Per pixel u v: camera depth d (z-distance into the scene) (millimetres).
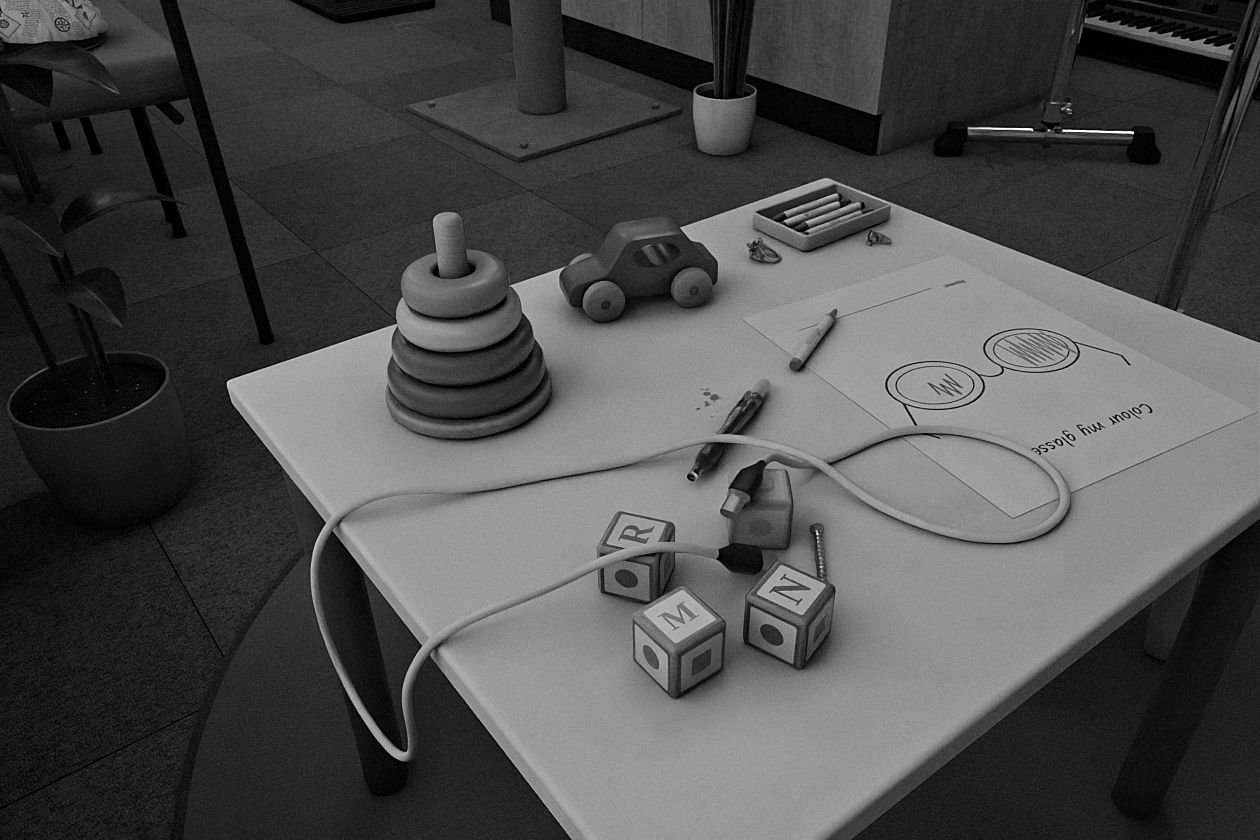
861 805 435
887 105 2294
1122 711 1037
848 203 947
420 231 2065
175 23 1400
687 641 468
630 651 508
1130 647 1106
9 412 1235
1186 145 2352
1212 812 943
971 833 928
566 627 522
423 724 1040
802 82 2430
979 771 981
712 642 477
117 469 1250
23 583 1236
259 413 692
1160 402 679
